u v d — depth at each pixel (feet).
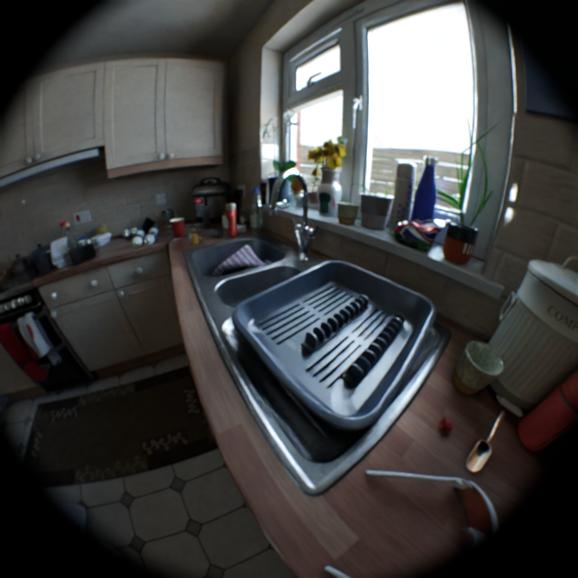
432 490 0.397
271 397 0.913
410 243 1.536
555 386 0.375
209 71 2.828
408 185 1.638
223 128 4.435
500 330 0.786
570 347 0.319
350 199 2.669
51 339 2.136
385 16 1.082
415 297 1.356
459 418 0.652
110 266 2.732
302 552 0.276
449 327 1.299
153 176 3.944
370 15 1.182
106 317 2.938
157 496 1.560
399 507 0.377
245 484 0.506
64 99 1.420
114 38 1.455
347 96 2.042
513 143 0.646
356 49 1.613
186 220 4.926
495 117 0.854
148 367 3.912
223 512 1.596
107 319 2.962
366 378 0.951
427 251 1.502
